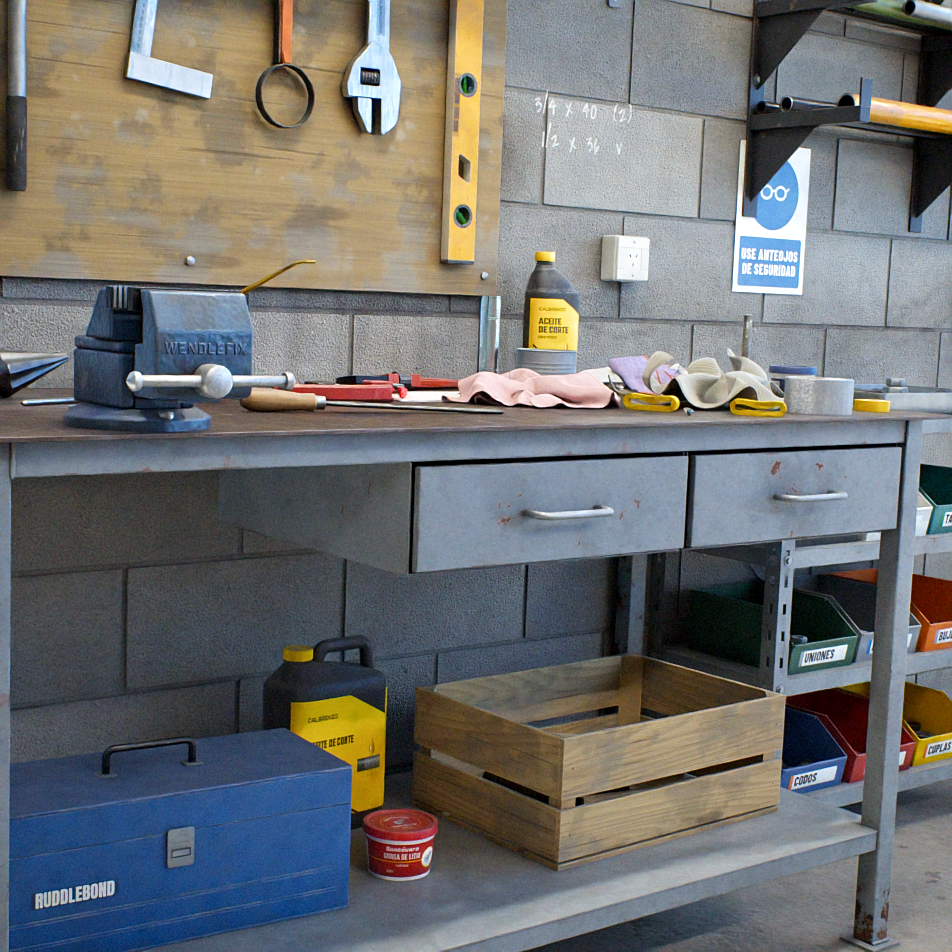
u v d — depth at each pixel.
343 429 1.777
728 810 2.529
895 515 2.460
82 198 2.271
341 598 2.653
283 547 2.568
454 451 1.922
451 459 1.921
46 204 2.239
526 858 2.345
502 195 2.761
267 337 2.506
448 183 2.639
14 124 2.168
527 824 2.345
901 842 3.078
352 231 2.557
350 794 2.110
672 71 2.974
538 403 2.262
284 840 2.061
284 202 2.474
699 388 2.398
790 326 3.262
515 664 2.901
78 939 1.915
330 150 2.515
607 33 2.866
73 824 1.896
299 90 2.468
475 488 1.943
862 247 3.369
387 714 2.734
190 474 2.449
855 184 3.329
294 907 2.081
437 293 2.675
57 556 2.330
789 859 2.406
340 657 2.666
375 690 2.439
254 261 2.454
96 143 2.275
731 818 2.538
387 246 2.602
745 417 2.231
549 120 2.804
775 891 2.791
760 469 2.257
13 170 2.175
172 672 2.468
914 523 2.496
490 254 2.735
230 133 2.403
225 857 2.015
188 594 2.469
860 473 2.396
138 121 2.310
